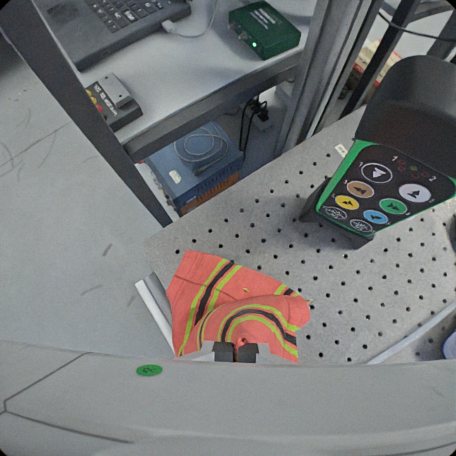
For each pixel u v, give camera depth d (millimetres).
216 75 421
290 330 238
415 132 143
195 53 435
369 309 321
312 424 51
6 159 1412
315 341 312
